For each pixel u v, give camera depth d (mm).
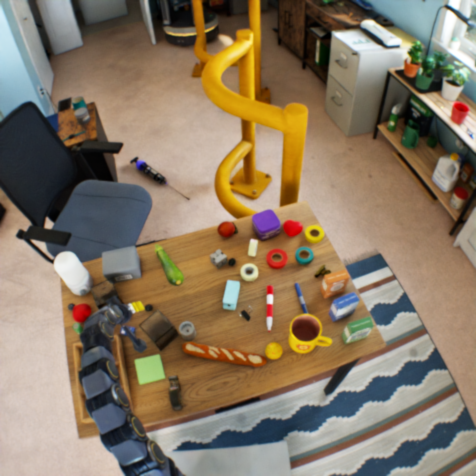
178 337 1125
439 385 1612
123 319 847
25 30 2896
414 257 2087
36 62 3144
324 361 1046
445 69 1926
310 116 2951
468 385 1589
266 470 929
